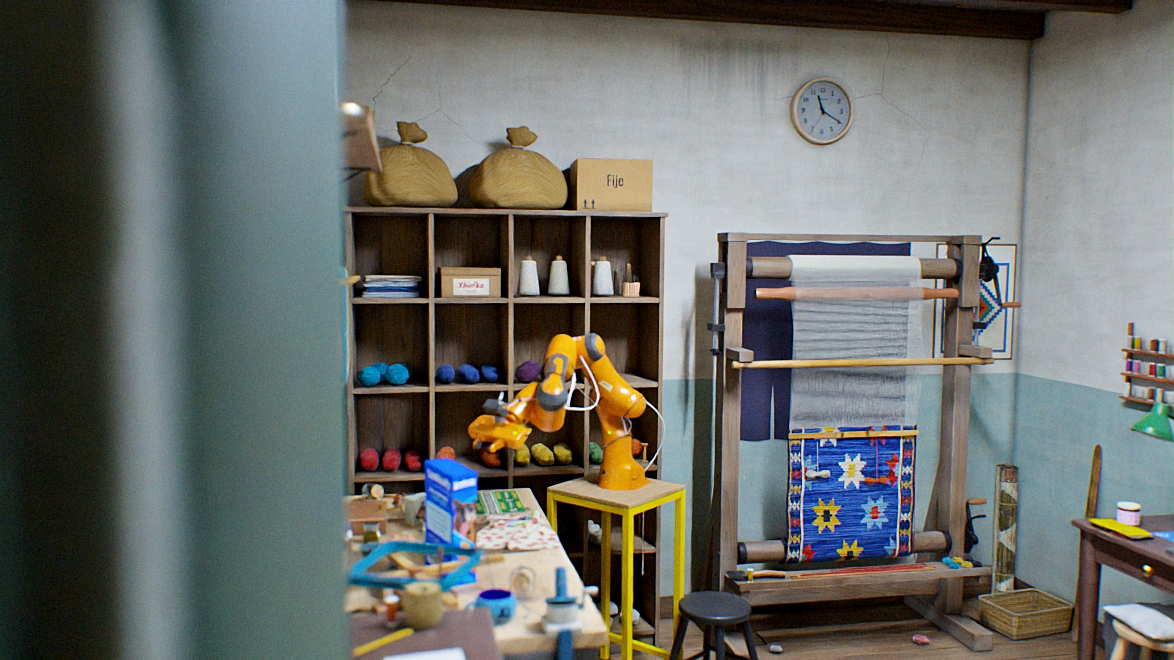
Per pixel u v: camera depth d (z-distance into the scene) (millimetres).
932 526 4389
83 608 758
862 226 4409
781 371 4376
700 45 4183
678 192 4214
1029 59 4519
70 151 739
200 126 180
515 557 2788
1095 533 3306
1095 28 4096
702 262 4264
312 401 420
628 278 3996
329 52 669
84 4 775
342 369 910
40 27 680
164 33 177
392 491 4050
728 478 3968
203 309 182
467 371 3779
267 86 242
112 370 838
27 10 657
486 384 3805
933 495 4362
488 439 2924
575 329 4034
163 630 185
